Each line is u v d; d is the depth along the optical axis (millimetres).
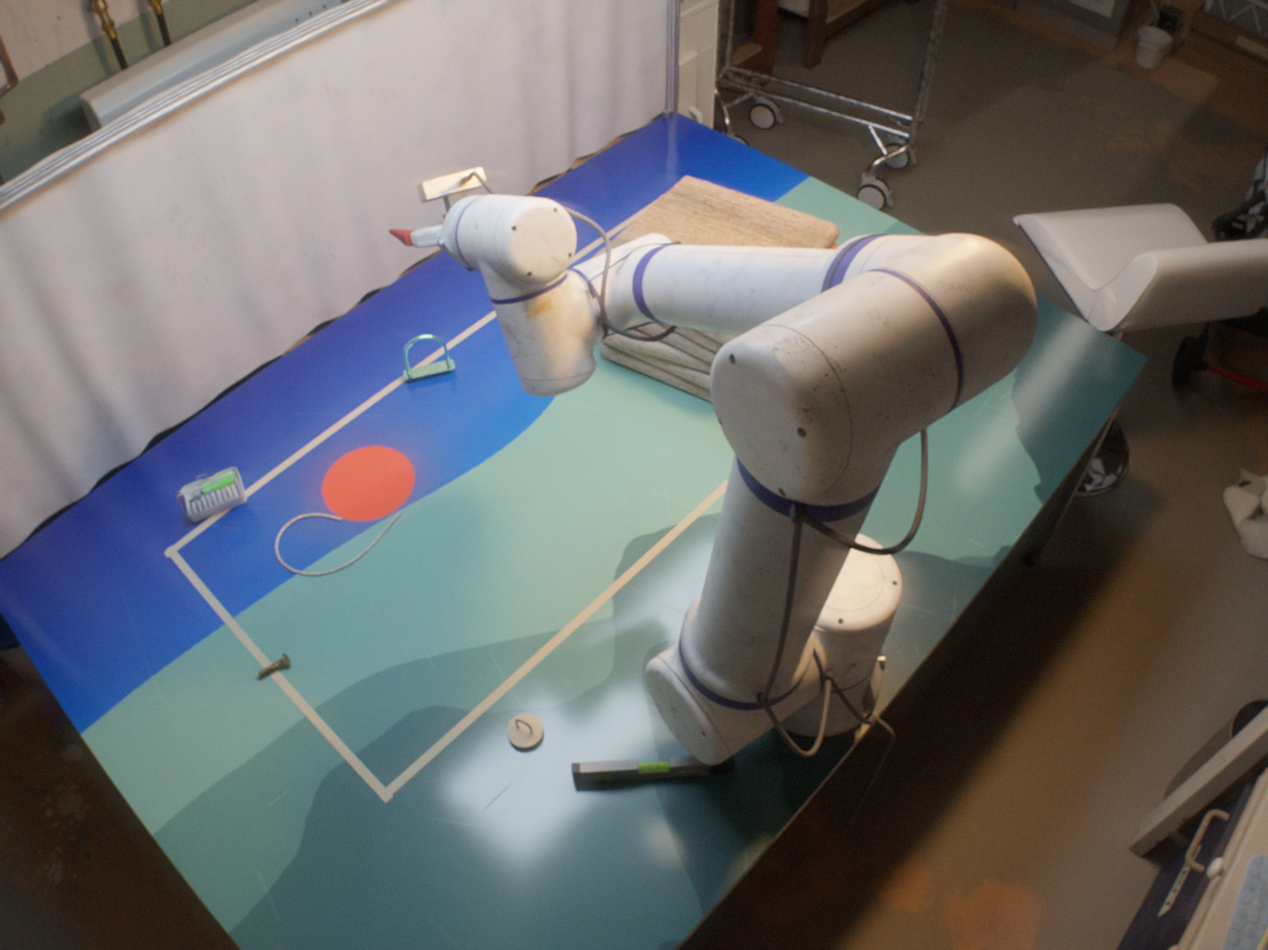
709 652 1119
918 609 1577
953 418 1827
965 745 2185
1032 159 3606
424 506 1711
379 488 1736
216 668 1515
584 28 2097
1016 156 3615
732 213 1827
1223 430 2762
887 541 1659
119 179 1458
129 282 1582
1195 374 2905
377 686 1500
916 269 766
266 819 1363
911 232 2166
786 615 875
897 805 2103
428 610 1584
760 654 1060
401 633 1557
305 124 1684
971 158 3597
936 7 2829
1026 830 2054
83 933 1895
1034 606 2407
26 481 1620
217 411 1853
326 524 1688
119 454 1758
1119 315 2022
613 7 2111
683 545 1658
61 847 2015
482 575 1624
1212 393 2855
